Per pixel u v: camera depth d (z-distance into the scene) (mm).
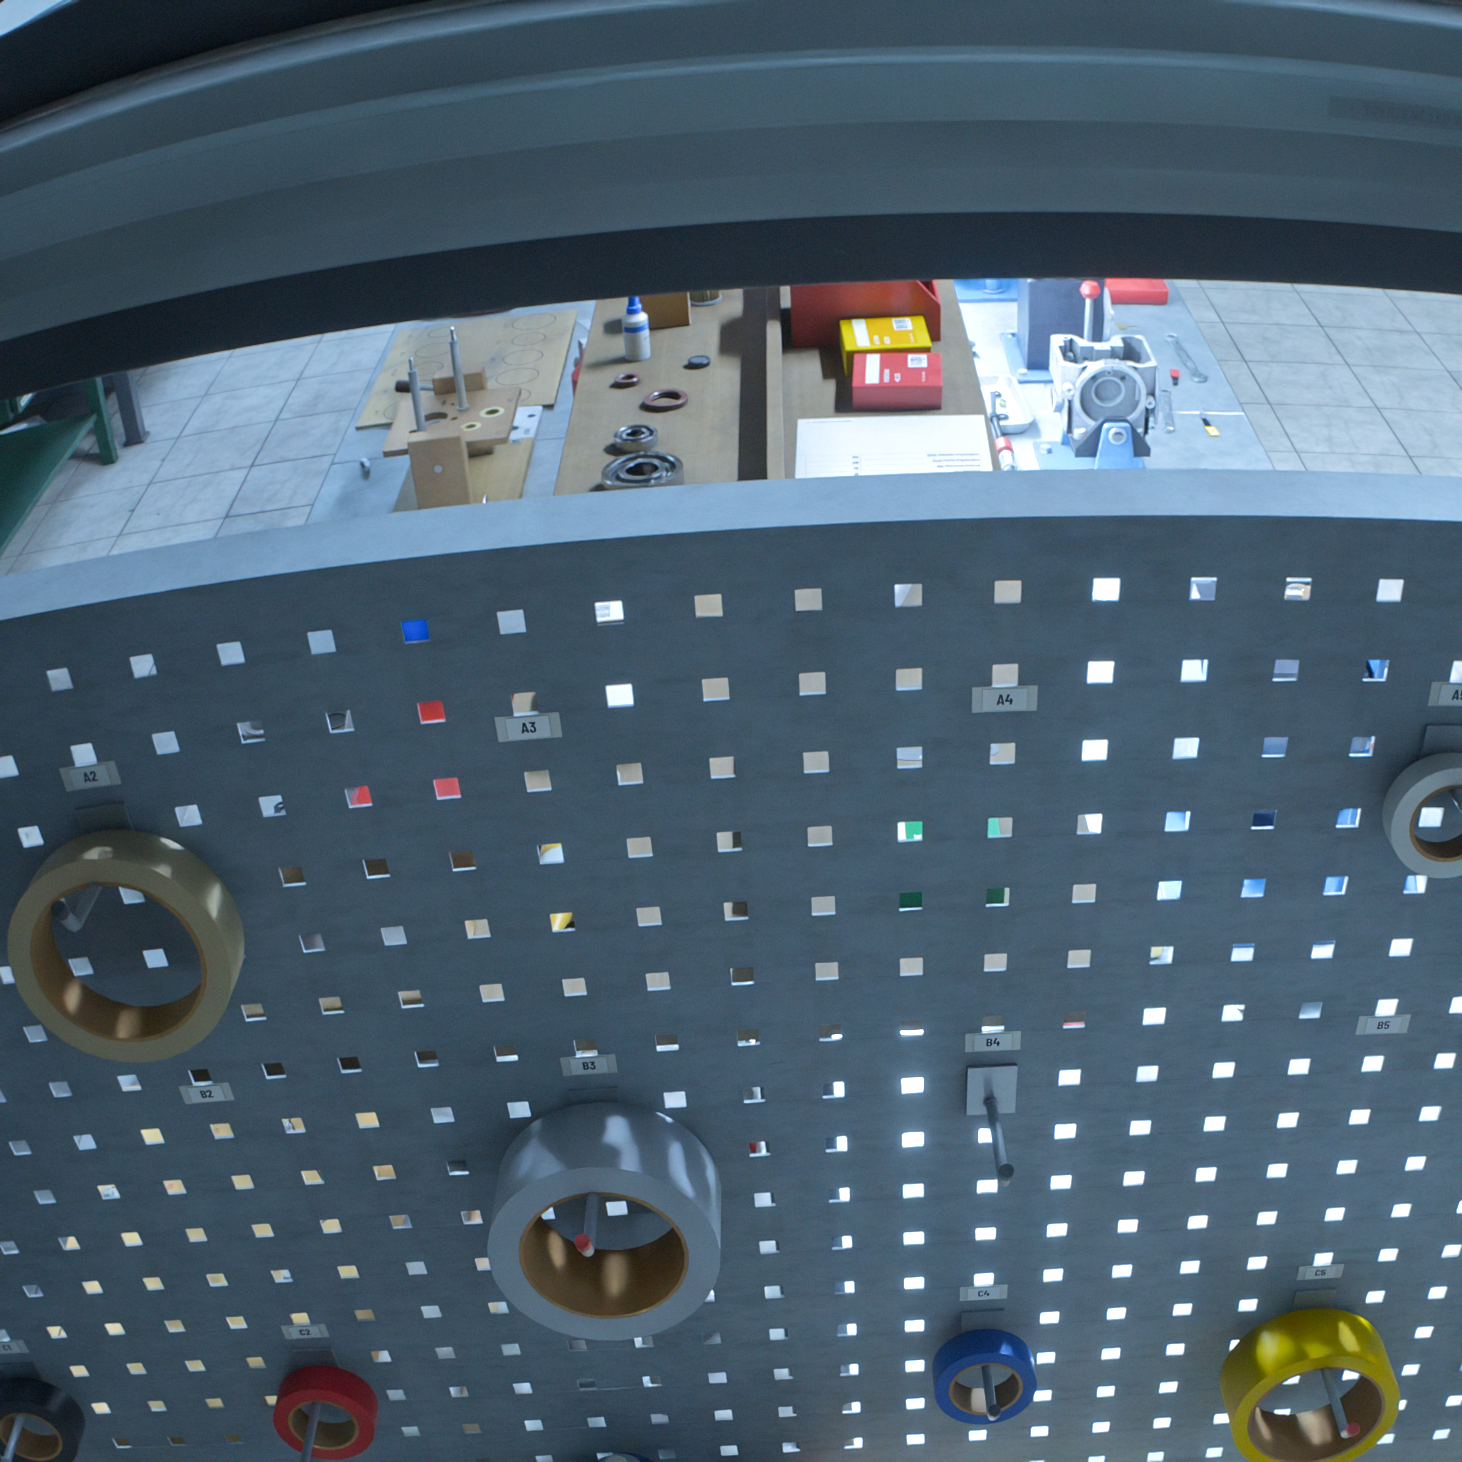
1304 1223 969
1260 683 702
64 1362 983
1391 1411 1029
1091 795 741
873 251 566
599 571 642
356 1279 946
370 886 746
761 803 732
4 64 438
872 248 565
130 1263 921
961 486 654
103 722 665
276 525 4032
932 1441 1104
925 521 637
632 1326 888
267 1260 928
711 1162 878
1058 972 817
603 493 655
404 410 2159
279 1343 983
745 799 730
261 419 4478
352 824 720
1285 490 657
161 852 699
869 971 808
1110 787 739
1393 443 4265
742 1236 943
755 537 637
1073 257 572
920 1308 1001
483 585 641
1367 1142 922
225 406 4568
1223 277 580
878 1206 932
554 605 651
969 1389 1041
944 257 569
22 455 4091
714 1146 889
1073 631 679
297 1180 883
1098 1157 916
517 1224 838
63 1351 975
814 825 743
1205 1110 895
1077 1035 849
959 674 691
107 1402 1016
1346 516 644
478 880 750
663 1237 911
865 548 644
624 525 637
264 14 459
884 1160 906
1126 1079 874
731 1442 1089
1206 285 4985
